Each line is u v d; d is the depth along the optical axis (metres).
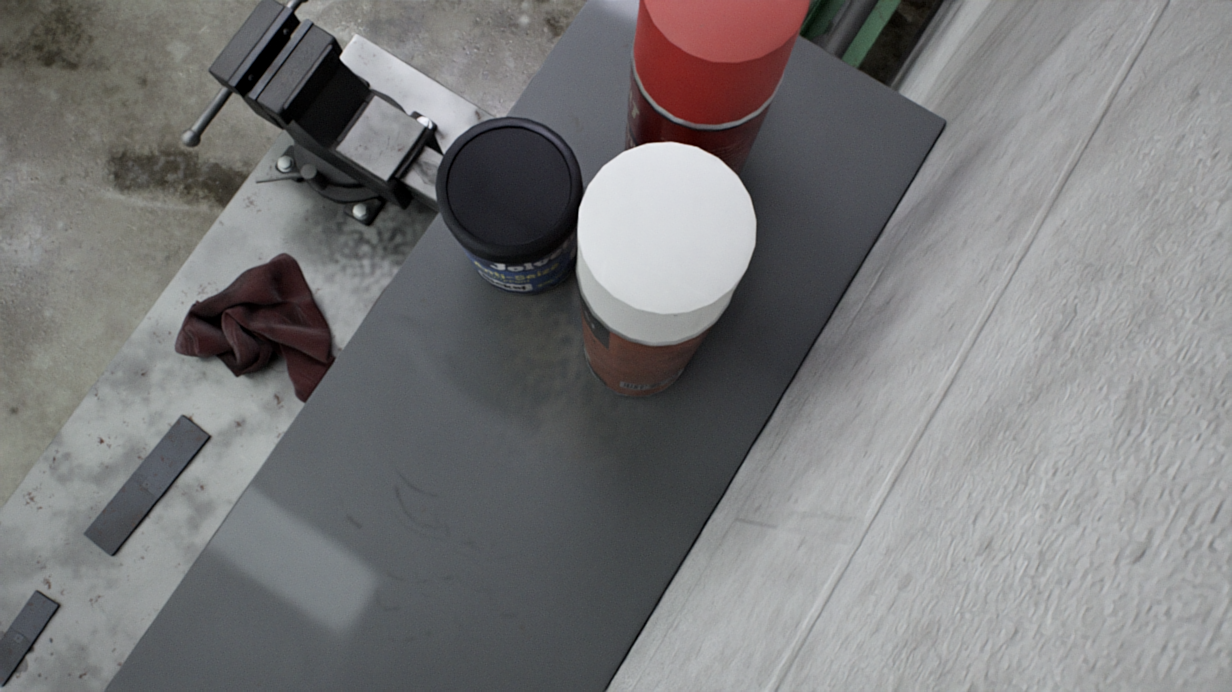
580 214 0.280
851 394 0.332
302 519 0.491
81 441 1.114
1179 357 0.128
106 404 1.122
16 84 2.152
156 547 1.092
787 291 0.517
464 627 0.482
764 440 0.476
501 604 0.485
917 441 0.221
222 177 2.117
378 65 1.206
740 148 0.373
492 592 0.486
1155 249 0.157
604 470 0.498
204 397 1.125
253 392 1.127
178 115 2.143
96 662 1.068
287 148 1.171
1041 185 0.254
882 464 0.238
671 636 0.389
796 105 0.537
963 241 0.306
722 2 0.292
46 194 2.105
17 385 2.026
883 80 2.179
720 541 0.416
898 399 0.263
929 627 0.153
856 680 0.169
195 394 1.126
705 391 0.506
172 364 1.132
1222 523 0.099
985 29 0.660
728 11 0.291
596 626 0.483
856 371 0.349
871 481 0.239
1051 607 0.121
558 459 0.499
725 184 0.281
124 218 2.097
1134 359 0.140
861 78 0.541
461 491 0.495
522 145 0.431
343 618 0.483
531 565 0.488
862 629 0.181
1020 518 0.145
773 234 0.523
